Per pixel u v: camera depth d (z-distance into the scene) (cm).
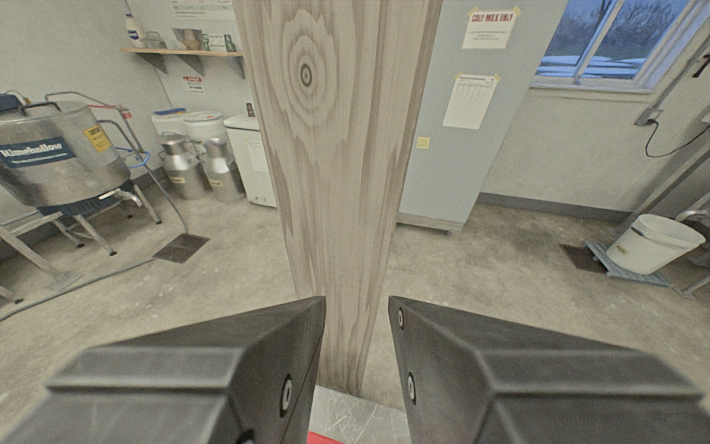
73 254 171.5
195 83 238.6
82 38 184.1
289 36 15.2
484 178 151.9
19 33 154.7
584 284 161.7
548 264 176.2
